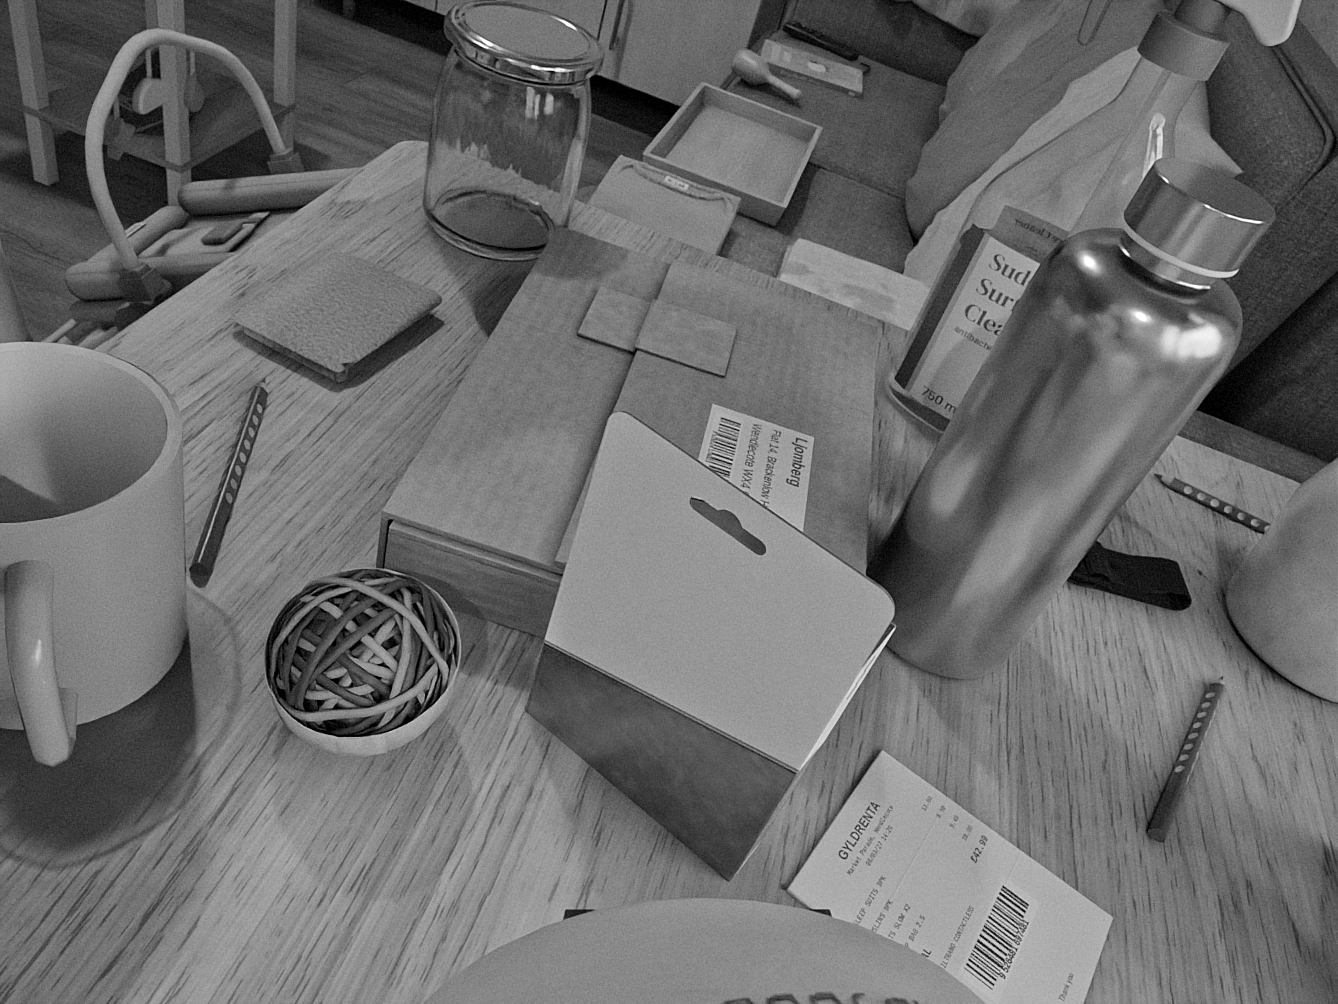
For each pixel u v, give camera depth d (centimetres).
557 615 34.0
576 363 48.1
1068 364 35.0
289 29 186.3
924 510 41.8
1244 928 39.0
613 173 99.4
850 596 26.4
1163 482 61.3
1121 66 114.7
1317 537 47.4
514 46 52.9
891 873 36.5
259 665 36.1
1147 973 36.5
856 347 55.3
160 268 127.9
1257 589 50.7
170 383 45.3
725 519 30.1
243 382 46.6
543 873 33.3
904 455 56.2
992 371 38.2
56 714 27.0
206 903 29.9
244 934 29.5
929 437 58.2
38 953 27.8
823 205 152.8
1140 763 43.9
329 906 30.7
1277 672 50.9
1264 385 100.5
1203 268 33.1
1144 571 52.5
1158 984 36.2
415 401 48.8
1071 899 37.7
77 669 30.7
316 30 258.7
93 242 172.0
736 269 66.8
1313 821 44.1
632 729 34.3
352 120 228.4
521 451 42.5
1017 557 39.6
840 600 26.6
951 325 55.0
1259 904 40.0
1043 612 49.6
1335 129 91.4
